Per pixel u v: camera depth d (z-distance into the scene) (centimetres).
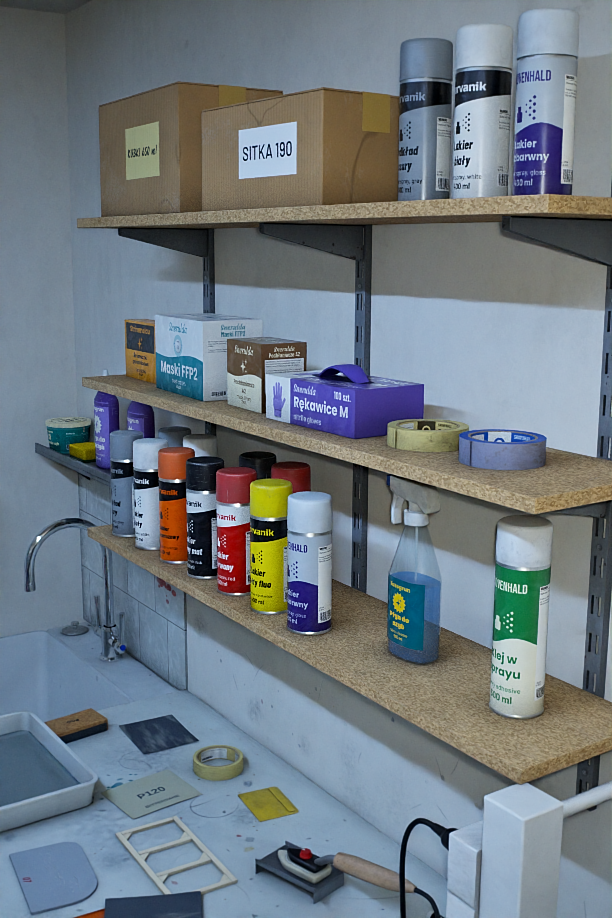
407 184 131.1
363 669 141.0
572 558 135.8
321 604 153.0
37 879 160.5
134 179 180.8
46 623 276.6
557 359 134.5
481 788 155.2
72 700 259.7
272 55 180.9
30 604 273.3
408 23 151.2
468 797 157.9
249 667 210.0
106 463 239.5
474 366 147.3
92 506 268.4
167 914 152.4
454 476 118.0
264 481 161.9
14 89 249.7
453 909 117.3
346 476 175.6
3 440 262.3
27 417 264.8
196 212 160.7
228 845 171.4
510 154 137.4
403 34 152.3
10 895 157.2
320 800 185.7
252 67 186.6
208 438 198.5
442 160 130.3
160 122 170.0
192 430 219.7
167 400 175.5
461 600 154.7
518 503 110.0
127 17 225.5
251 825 177.5
